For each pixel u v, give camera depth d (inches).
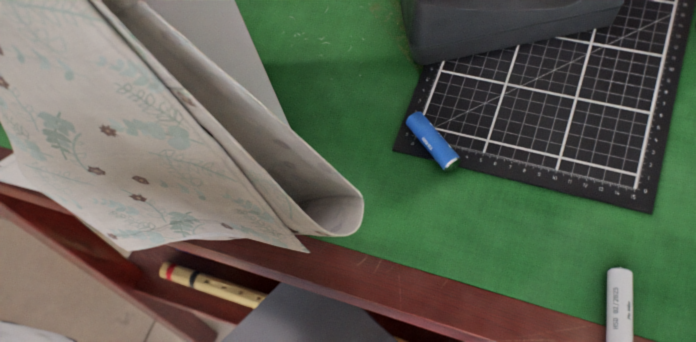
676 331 16.04
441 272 17.55
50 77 11.61
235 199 13.94
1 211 29.53
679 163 17.95
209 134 12.55
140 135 12.62
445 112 19.65
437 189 18.66
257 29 22.36
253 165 12.50
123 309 53.75
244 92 12.38
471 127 19.28
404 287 17.51
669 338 15.99
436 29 19.12
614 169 18.03
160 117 12.05
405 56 20.93
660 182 17.79
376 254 18.05
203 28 15.09
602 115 18.83
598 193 17.79
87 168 14.48
